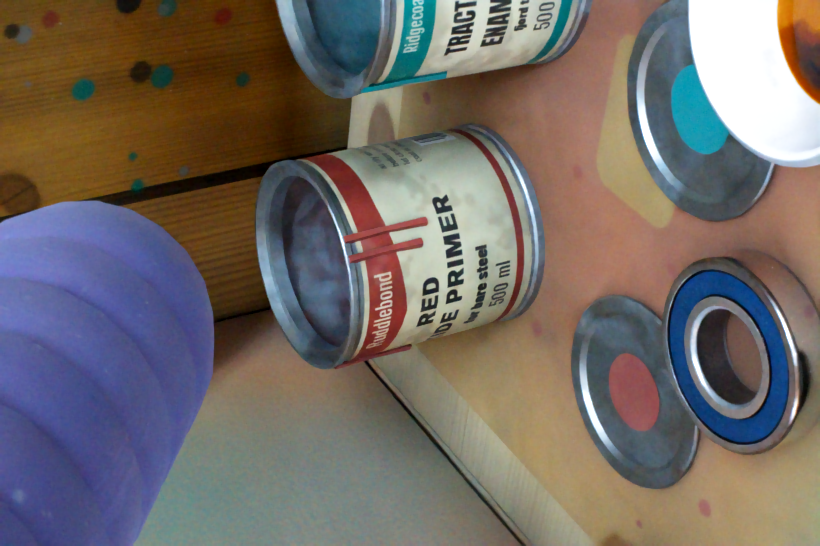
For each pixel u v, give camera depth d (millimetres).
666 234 556
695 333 528
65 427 66
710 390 527
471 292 620
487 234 615
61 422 67
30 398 66
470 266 614
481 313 634
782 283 493
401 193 604
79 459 67
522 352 664
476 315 634
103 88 704
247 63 740
